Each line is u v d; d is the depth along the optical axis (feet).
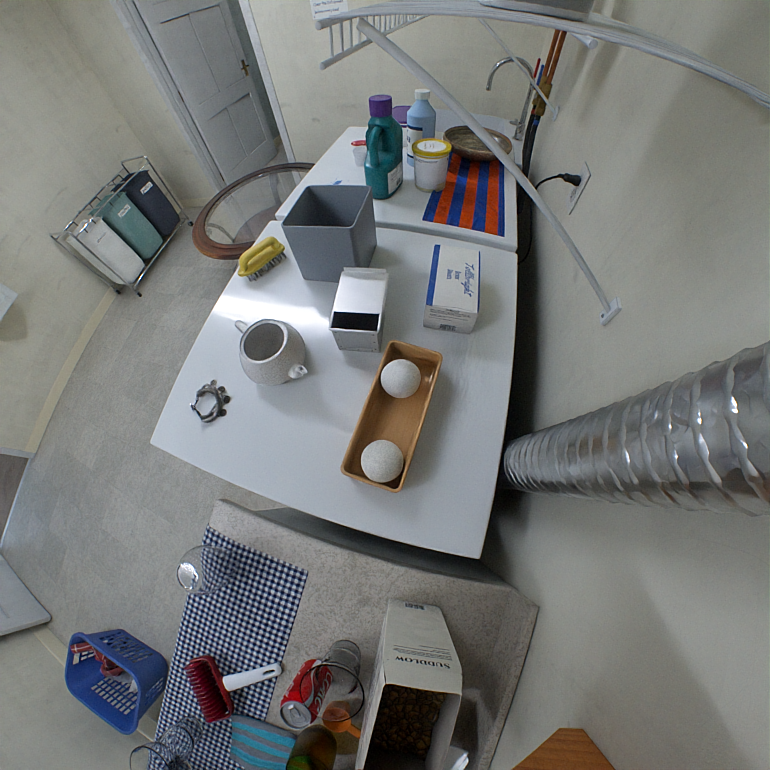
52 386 5.344
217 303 2.018
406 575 1.470
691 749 0.269
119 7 2.502
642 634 0.544
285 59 3.688
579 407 1.366
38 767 1.393
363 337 1.604
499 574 1.730
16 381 4.395
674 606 0.490
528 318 2.593
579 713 0.594
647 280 0.919
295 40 3.348
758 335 0.438
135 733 2.569
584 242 1.544
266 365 1.494
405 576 1.468
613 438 0.611
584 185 1.537
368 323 1.842
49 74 2.878
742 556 0.372
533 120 2.716
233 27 4.639
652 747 0.341
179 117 4.917
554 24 0.349
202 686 1.119
